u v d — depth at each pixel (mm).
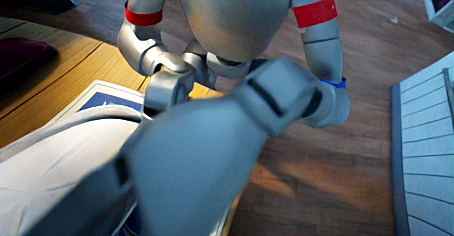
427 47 2090
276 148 1064
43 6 1005
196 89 475
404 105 1370
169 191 101
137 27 328
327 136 1208
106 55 430
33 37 407
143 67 295
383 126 1370
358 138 1259
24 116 339
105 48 438
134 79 425
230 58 486
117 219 229
